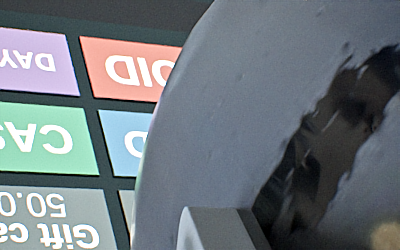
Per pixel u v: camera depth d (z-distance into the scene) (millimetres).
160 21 421
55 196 348
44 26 393
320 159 116
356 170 111
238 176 126
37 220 339
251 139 126
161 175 143
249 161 125
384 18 120
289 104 123
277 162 121
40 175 352
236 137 128
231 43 138
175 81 147
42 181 351
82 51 392
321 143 117
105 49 397
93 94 382
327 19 126
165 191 141
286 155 120
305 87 122
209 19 147
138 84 394
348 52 120
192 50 146
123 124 379
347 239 109
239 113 129
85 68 389
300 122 120
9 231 333
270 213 119
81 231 344
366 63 118
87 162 362
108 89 386
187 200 135
